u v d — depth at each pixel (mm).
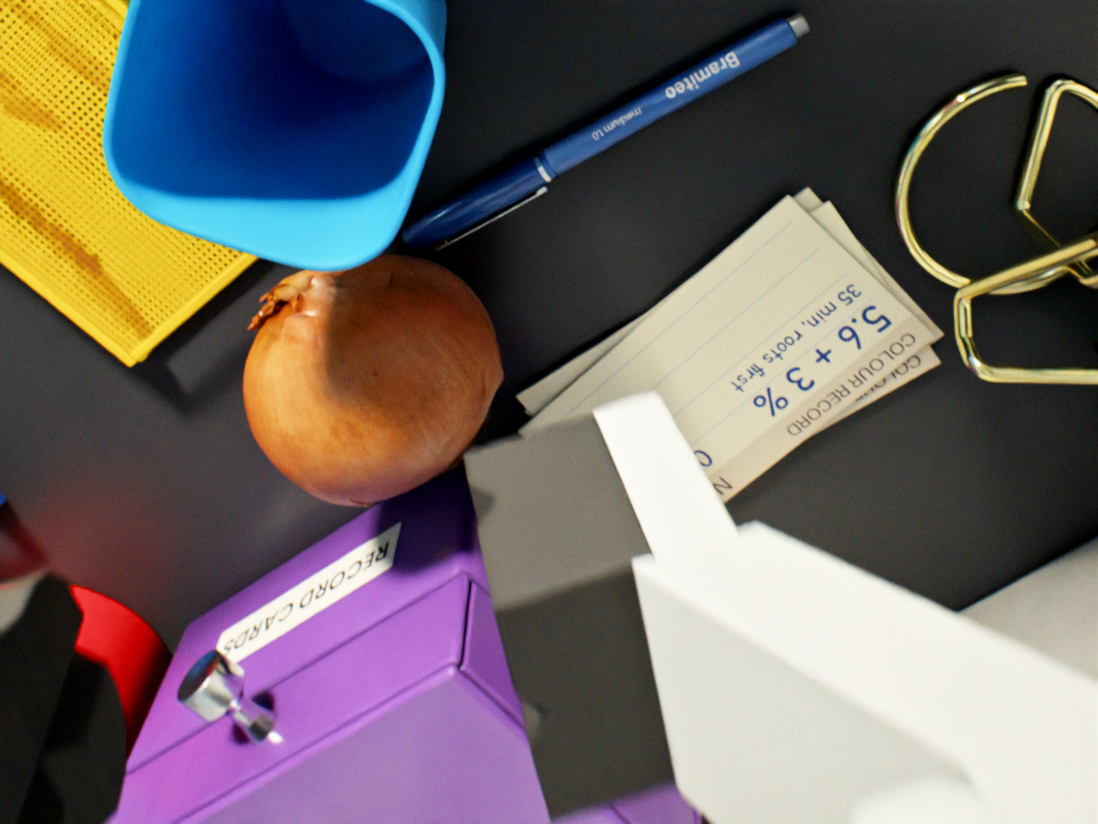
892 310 324
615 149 307
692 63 297
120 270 307
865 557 368
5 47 281
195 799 282
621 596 54
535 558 56
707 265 318
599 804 59
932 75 299
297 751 271
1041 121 300
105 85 285
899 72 298
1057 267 239
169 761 306
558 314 328
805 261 317
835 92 301
